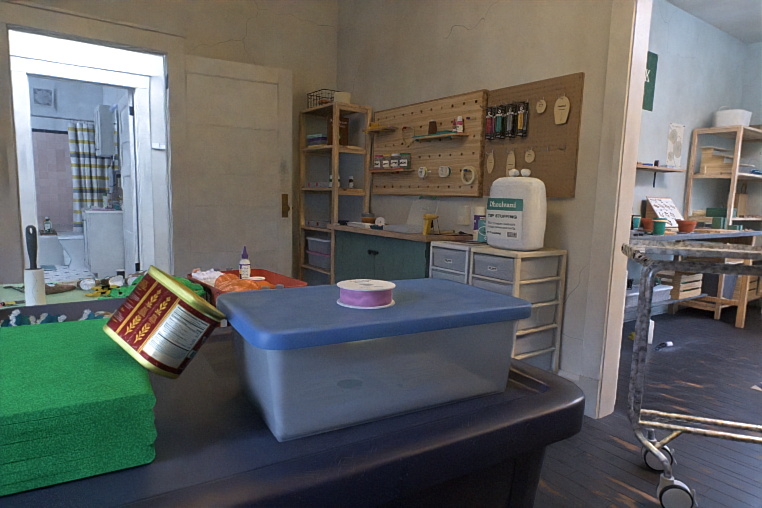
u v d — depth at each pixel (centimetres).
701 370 323.9
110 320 52.5
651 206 434.3
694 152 478.4
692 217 486.9
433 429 50.1
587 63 241.7
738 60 523.8
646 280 177.1
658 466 199.6
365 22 392.0
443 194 324.4
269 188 393.3
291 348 45.3
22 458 39.5
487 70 293.2
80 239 649.2
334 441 49.7
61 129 728.4
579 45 244.6
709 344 385.0
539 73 264.2
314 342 46.4
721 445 223.4
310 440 49.8
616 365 250.6
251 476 40.9
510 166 278.2
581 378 251.2
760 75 525.5
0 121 302.0
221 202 377.8
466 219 309.1
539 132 263.6
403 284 72.6
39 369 48.0
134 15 337.5
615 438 227.1
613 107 230.5
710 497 183.4
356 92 407.9
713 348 374.6
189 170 363.3
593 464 204.1
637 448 218.5
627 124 228.5
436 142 327.1
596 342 244.0
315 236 427.5
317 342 46.5
